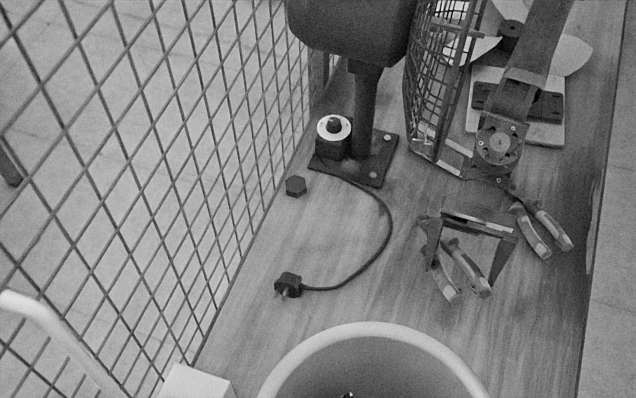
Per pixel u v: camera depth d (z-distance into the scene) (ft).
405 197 3.962
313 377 2.664
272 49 3.571
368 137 3.926
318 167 4.064
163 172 7.275
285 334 3.458
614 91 4.465
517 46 2.931
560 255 3.726
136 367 5.988
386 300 3.569
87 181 7.207
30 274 6.545
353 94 4.456
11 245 6.740
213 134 3.122
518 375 3.325
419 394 2.794
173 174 7.258
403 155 4.149
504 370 3.340
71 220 6.913
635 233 6.793
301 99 4.515
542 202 3.937
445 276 2.965
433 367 2.553
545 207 3.916
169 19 8.752
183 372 2.972
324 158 4.104
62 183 7.193
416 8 2.862
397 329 2.526
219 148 7.469
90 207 7.008
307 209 3.915
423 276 3.651
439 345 2.489
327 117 4.074
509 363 3.361
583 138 4.222
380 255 3.731
